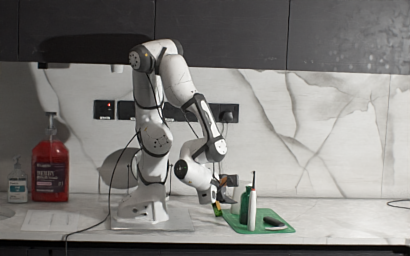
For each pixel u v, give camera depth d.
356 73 3.849
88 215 3.483
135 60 3.192
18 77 3.710
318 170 3.911
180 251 3.334
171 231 3.317
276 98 3.834
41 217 3.416
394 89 3.879
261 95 3.826
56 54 3.363
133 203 3.387
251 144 3.860
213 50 3.419
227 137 3.844
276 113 3.846
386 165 3.938
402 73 3.509
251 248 3.359
